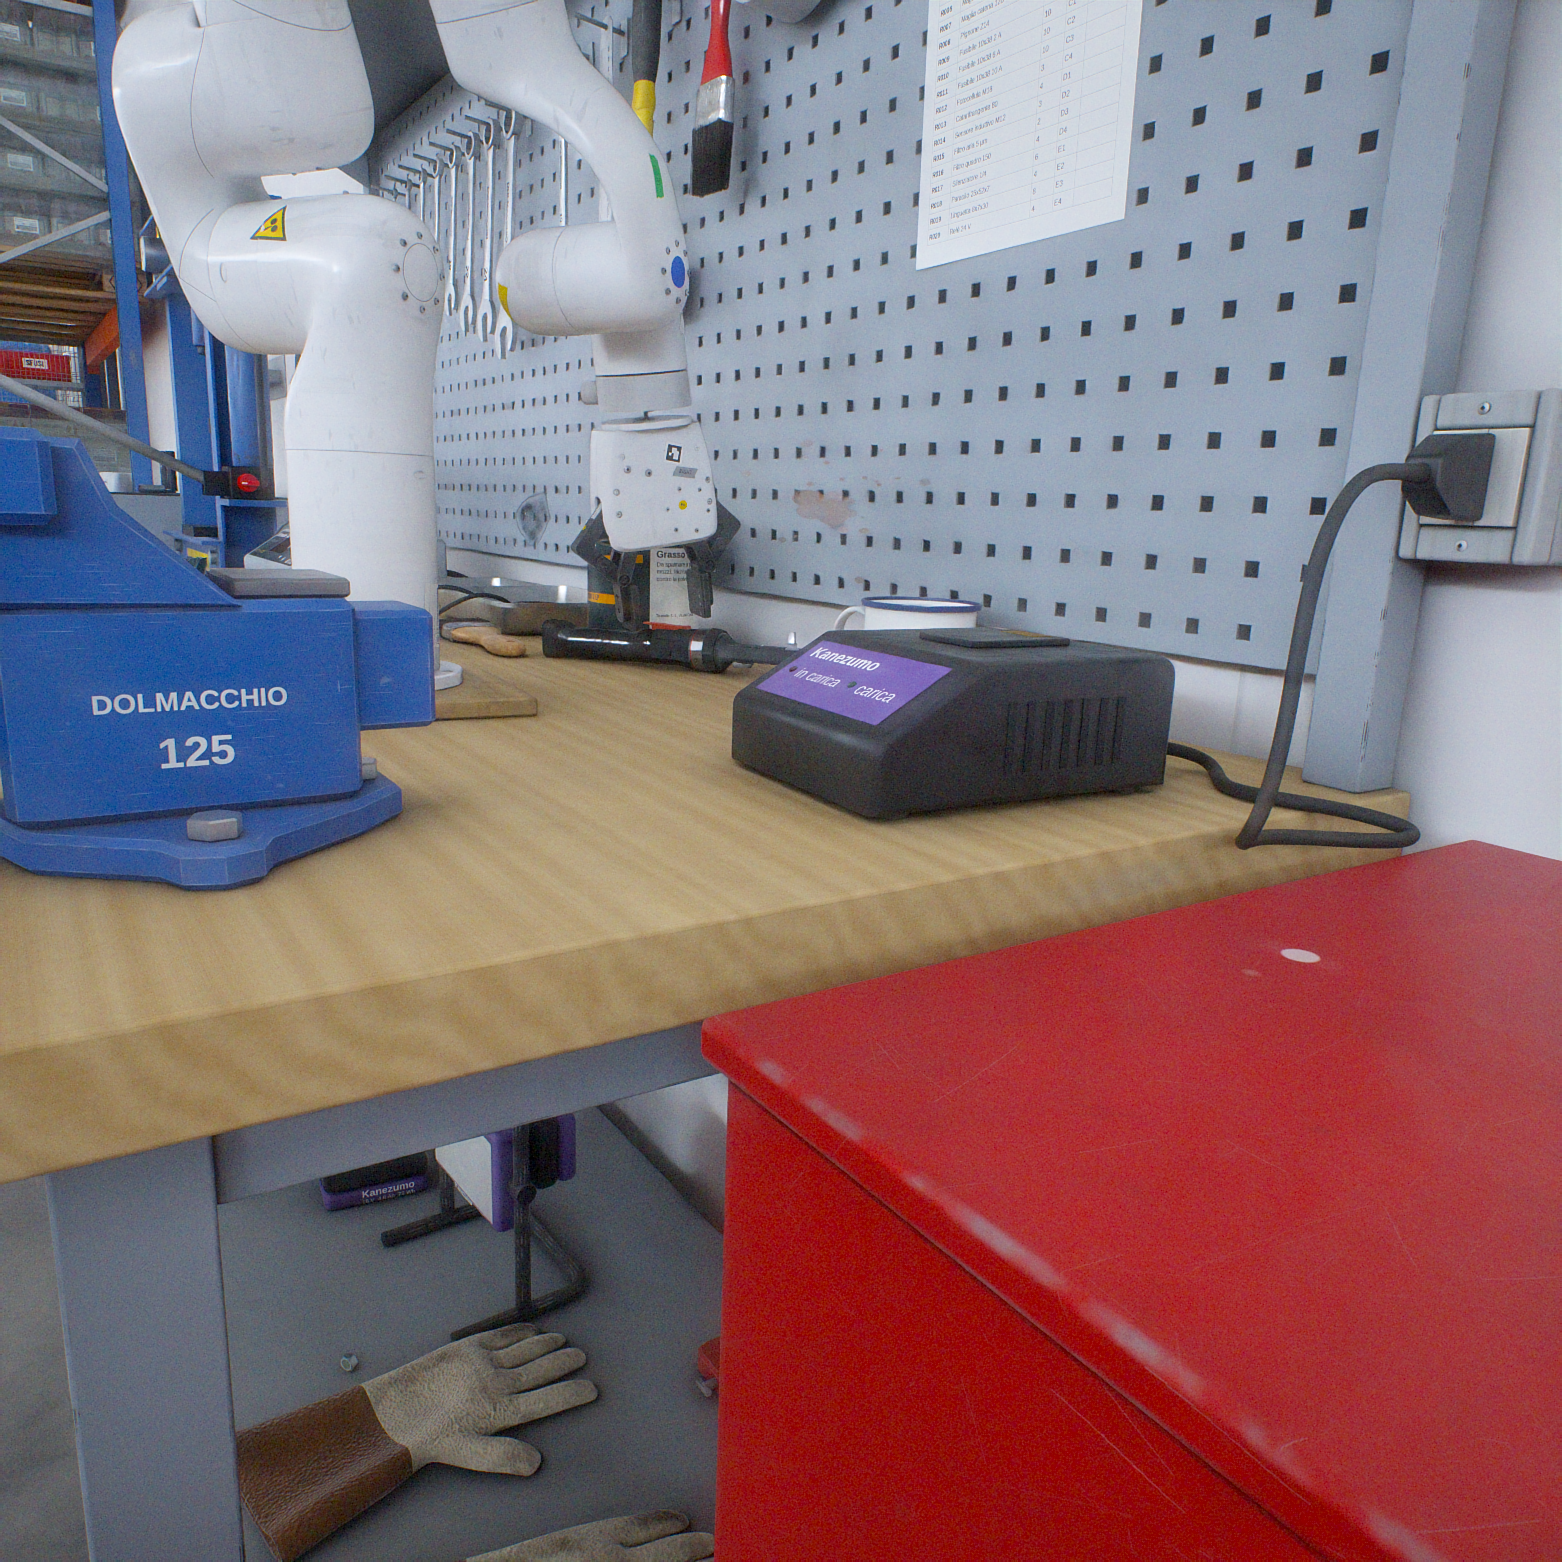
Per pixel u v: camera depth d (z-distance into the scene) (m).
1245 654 0.725
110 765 0.446
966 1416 0.275
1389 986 0.403
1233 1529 0.214
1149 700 0.618
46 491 0.402
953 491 0.929
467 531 1.873
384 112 1.959
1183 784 0.664
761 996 0.441
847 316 1.019
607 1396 1.117
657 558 1.156
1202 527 0.742
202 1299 0.380
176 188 0.741
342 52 0.687
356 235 0.720
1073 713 0.594
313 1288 1.252
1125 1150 0.292
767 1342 0.351
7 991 0.339
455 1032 0.376
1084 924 0.534
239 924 0.398
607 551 1.160
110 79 4.234
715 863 0.485
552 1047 0.396
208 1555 0.400
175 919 0.400
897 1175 0.283
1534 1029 0.372
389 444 0.762
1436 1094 0.327
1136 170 0.758
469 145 1.644
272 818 0.468
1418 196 0.597
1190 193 0.726
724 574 1.230
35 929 0.387
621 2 1.296
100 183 4.307
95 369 5.981
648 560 1.154
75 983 0.346
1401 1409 0.209
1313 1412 0.208
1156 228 0.749
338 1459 1.021
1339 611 0.653
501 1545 0.954
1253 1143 0.297
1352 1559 0.189
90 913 0.403
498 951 0.383
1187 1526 0.223
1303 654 0.528
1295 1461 0.198
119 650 0.440
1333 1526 0.192
